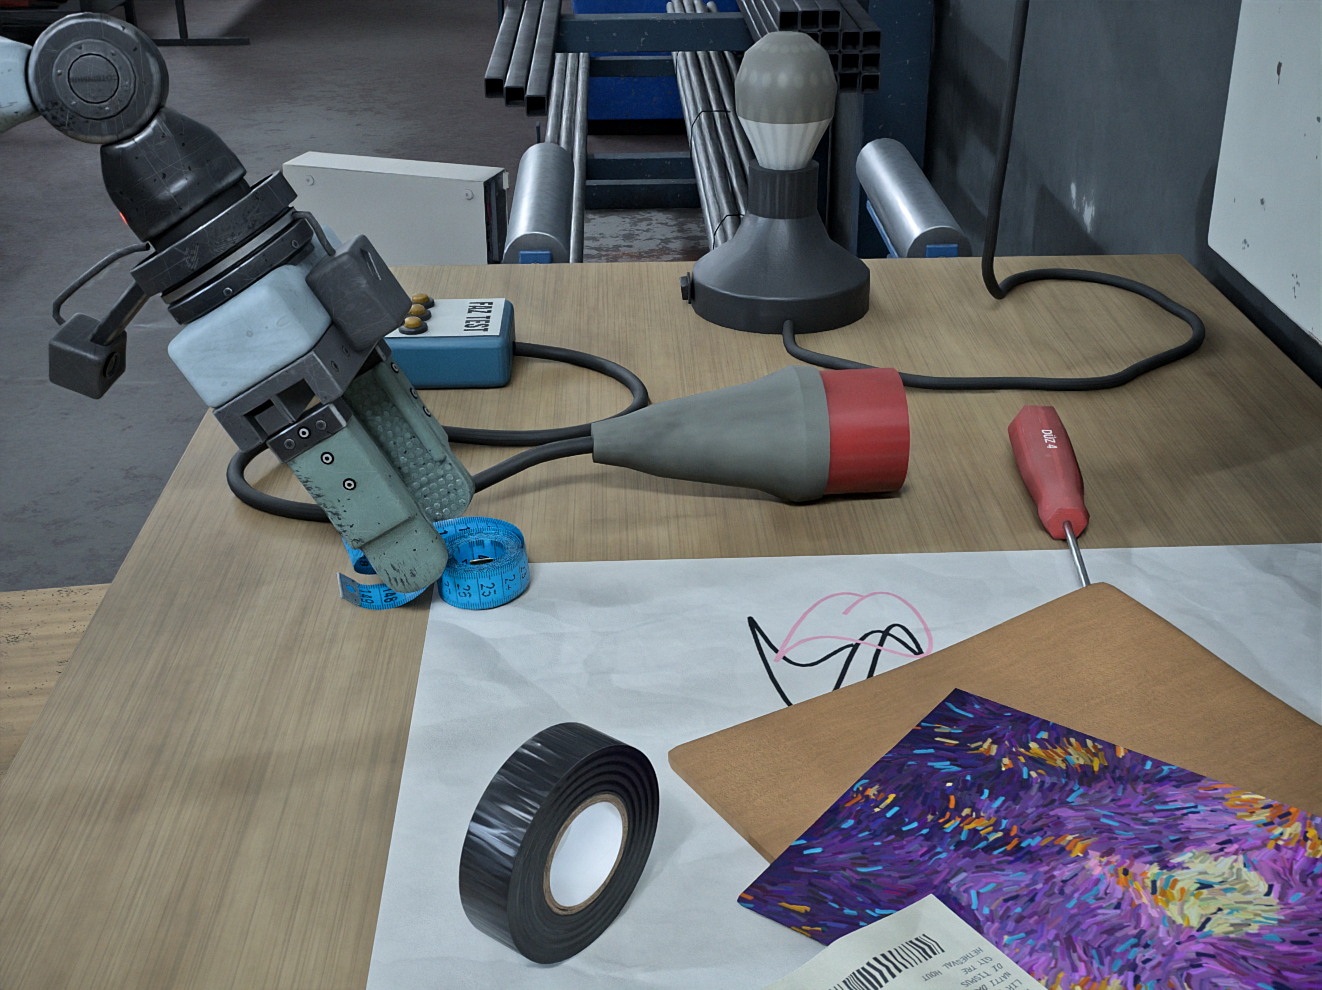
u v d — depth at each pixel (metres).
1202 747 0.579
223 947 0.496
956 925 0.495
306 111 4.870
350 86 5.183
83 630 0.903
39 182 4.163
